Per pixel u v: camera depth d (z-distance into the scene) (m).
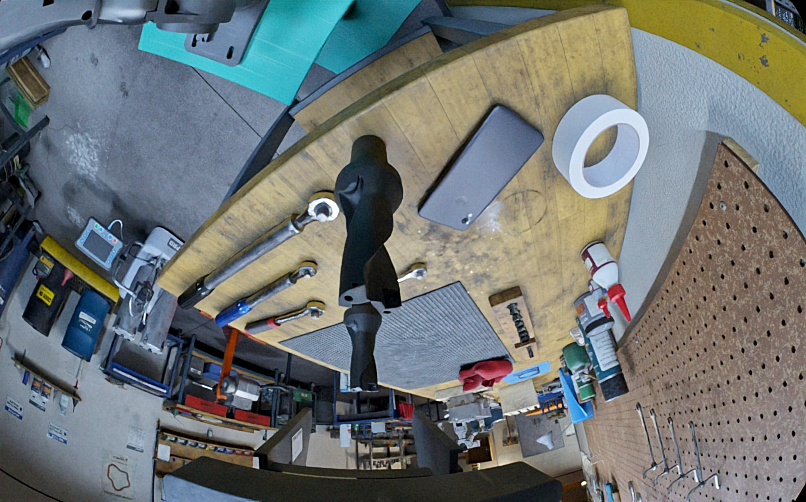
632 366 0.434
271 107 0.966
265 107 0.961
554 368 1.056
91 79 0.571
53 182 0.856
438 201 0.283
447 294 0.437
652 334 0.320
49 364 1.048
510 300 0.439
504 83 0.195
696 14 0.056
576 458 3.980
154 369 2.273
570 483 3.698
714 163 0.113
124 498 1.054
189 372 2.376
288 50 0.221
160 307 1.231
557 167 0.257
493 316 0.529
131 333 1.000
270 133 0.722
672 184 0.204
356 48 0.819
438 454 0.086
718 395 0.135
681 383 0.227
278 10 0.185
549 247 0.371
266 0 0.168
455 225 0.311
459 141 0.239
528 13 0.302
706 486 0.101
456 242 0.348
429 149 0.245
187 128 0.949
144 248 1.239
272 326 0.461
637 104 0.194
